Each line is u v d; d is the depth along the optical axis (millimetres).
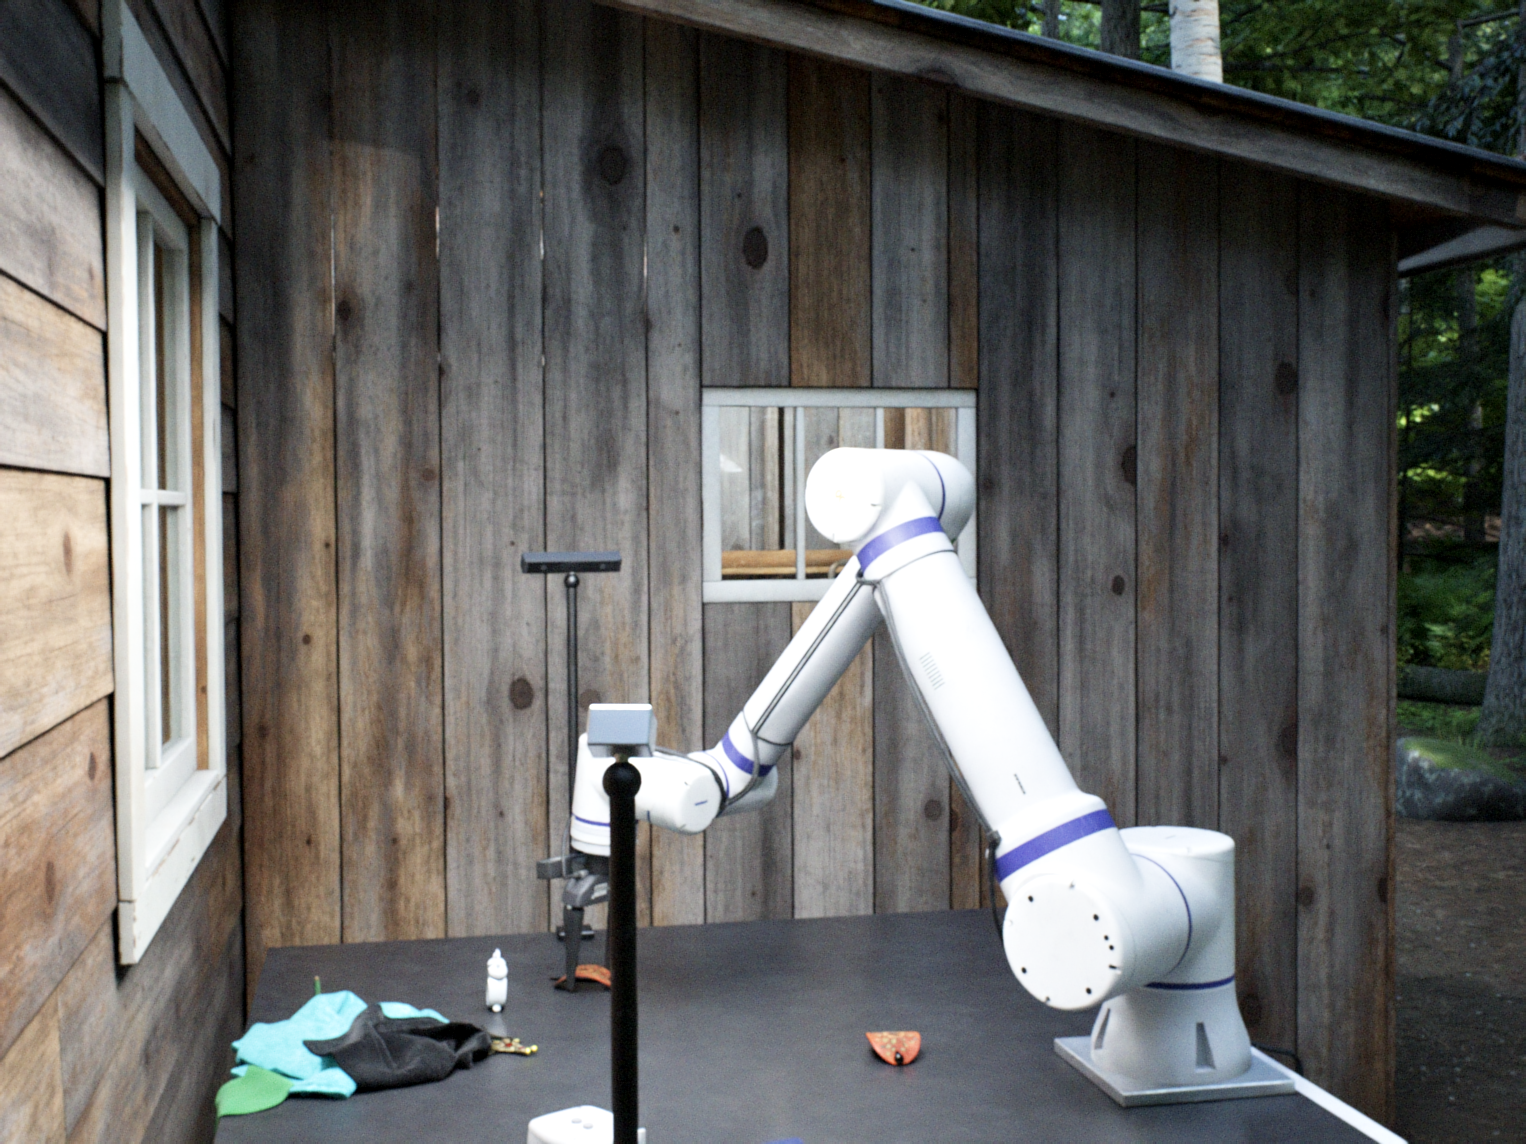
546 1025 2467
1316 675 3915
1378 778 3951
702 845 3658
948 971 2742
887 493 2204
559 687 3592
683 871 3652
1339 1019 3949
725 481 7303
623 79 3584
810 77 3659
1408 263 4337
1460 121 5897
